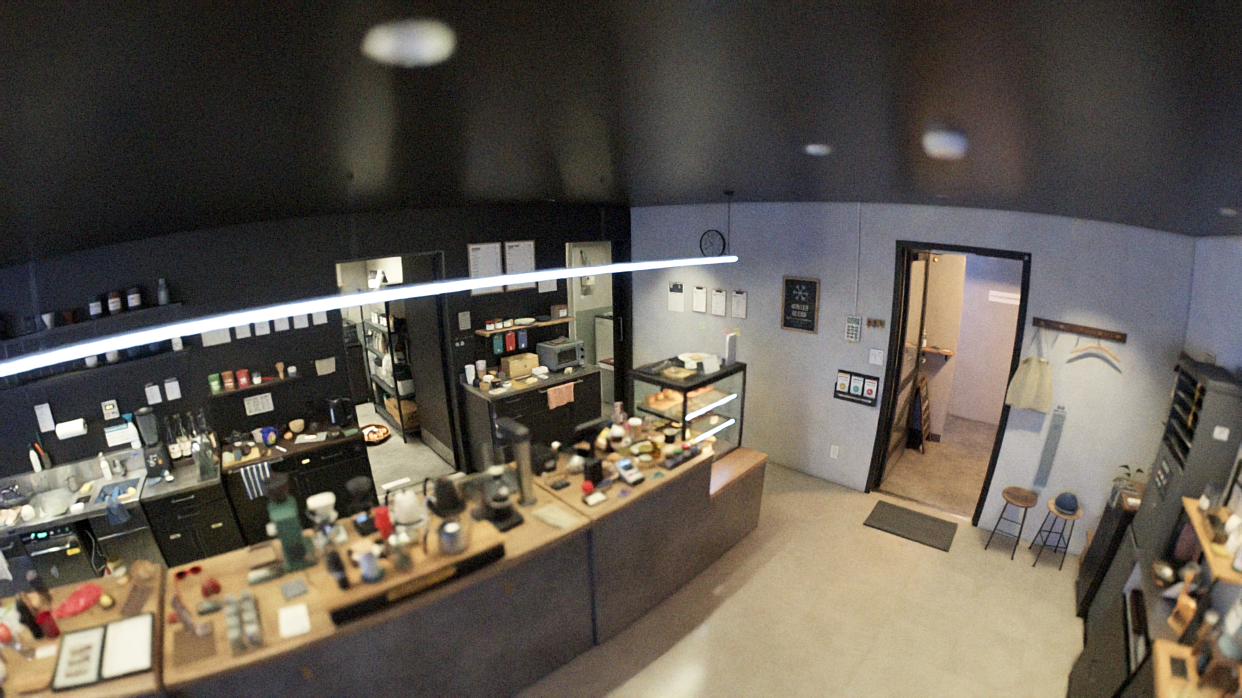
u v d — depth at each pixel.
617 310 5.379
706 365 2.966
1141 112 0.372
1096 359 2.067
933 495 3.382
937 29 0.389
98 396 2.003
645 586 2.453
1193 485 0.948
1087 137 0.589
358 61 0.515
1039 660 1.523
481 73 0.642
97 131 0.423
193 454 2.224
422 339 4.305
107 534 1.705
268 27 0.354
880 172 1.609
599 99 0.834
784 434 4.144
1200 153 0.381
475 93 0.743
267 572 1.475
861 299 3.403
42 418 1.665
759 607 2.486
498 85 0.711
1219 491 0.744
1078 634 1.550
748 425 4.434
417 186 2.039
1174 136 0.384
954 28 0.373
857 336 3.456
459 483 2.286
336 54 0.475
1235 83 0.150
